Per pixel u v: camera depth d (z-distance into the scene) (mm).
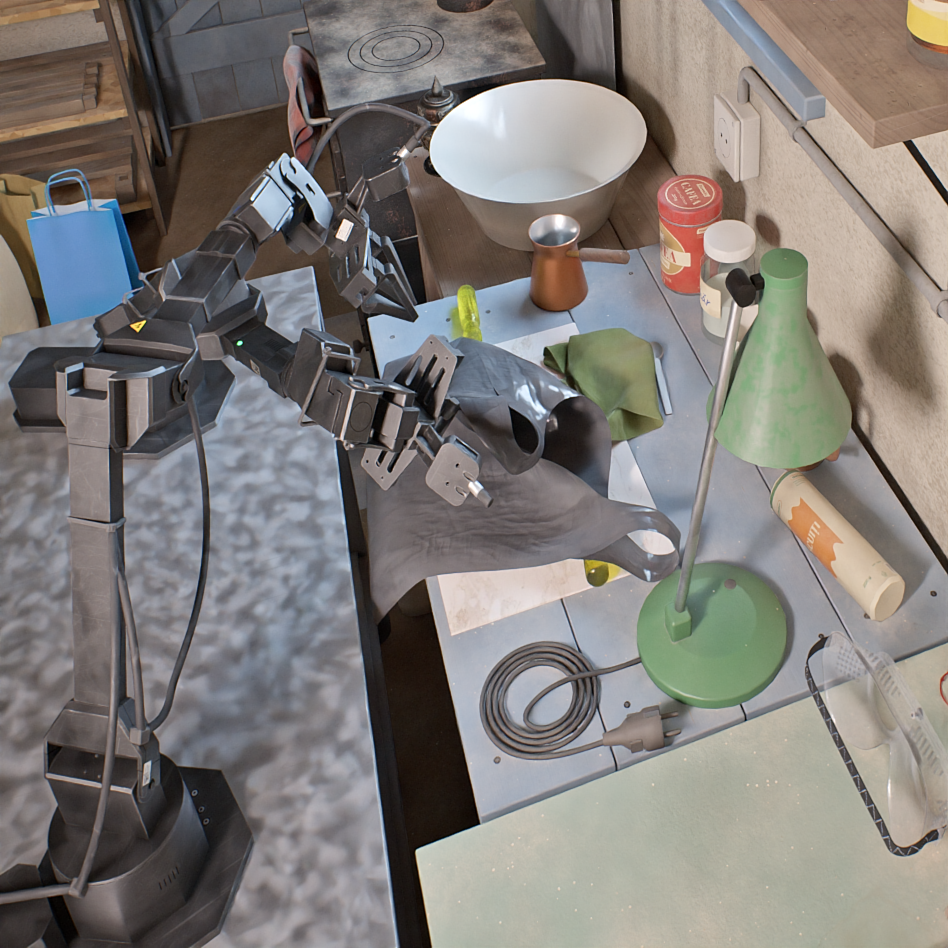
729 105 1747
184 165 3706
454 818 2039
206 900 1133
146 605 1415
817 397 1139
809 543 1376
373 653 2030
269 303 1857
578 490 1421
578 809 1106
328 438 1623
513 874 1061
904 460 1474
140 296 1490
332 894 1144
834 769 1129
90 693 1070
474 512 1455
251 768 1248
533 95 2144
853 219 1489
